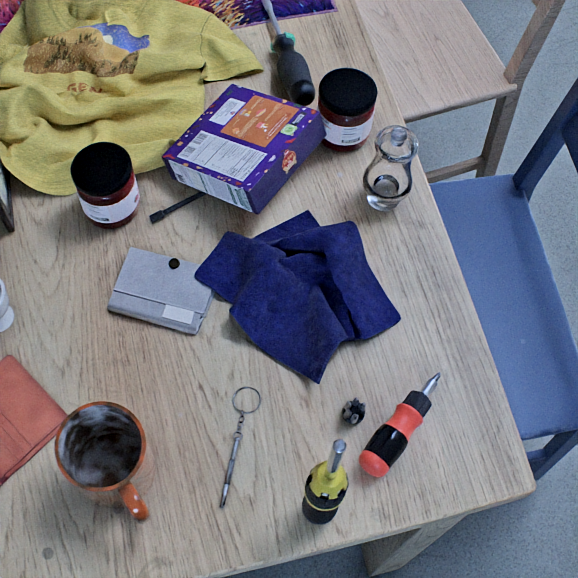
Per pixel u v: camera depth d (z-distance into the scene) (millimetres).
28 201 923
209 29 1038
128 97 948
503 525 1515
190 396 829
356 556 1485
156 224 914
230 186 864
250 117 915
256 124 906
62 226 910
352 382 841
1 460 788
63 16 982
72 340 851
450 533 1507
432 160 1869
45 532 764
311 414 825
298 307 869
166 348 851
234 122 917
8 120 927
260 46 1031
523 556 1490
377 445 781
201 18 1042
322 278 880
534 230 1275
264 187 866
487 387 842
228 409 825
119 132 951
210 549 764
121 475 787
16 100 929
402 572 1474
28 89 935
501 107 1470
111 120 965
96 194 842
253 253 854
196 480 792
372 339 862
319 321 840
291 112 905
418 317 875
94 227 910
